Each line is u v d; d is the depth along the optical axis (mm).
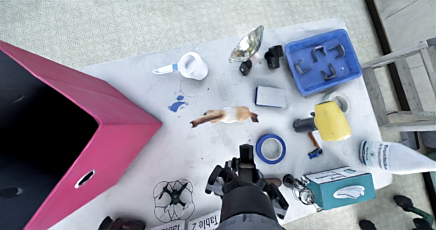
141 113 414
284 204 210
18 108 323
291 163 522
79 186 260
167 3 1293
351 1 1467
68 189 236
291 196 512
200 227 449
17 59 215
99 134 223
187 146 496
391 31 1289
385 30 1329
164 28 1272
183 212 448
